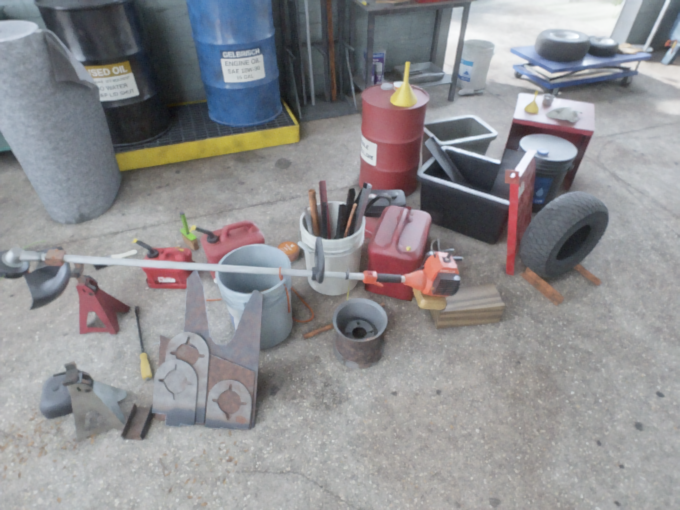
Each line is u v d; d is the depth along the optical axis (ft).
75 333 6.492
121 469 5.050
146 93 9.425
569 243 7.557
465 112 12.095
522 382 5.881
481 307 6.338
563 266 7.091
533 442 5.278
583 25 18.333
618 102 12.578
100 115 8.564
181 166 9.995
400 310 6.816
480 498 4.818
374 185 8.904
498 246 7.934
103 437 5.328
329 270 6.636
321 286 6.952
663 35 15.692
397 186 8.822
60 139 7.447
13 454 5.177
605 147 10.632
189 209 8.775
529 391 5.782
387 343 6.354
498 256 7.736
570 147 8.134
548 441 5.287
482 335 6.459
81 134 7.859
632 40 15.372
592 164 10.046
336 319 5.978
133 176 9.684
